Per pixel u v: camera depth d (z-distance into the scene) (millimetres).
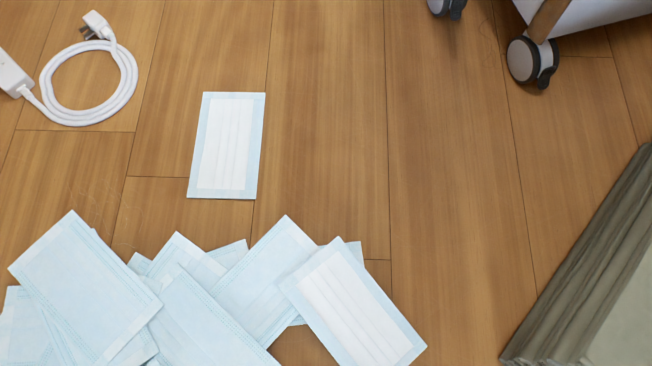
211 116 653
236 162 622
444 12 694
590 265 482
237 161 623
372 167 623
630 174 581
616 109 661
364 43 708
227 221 592
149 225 590
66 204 601
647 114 657
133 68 679
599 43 709
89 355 466
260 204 601
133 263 564
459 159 628
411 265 569
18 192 608
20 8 739
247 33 716
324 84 677
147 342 477
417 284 560
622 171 621
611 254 449
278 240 538
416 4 740
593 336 353
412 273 565
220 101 663
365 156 630
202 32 717
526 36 628
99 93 671
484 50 703
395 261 571
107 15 731
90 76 683
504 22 725
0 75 654
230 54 699
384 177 617
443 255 574
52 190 609
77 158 628
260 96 664
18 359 478
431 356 526
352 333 520
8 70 657
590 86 677
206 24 723
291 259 535
